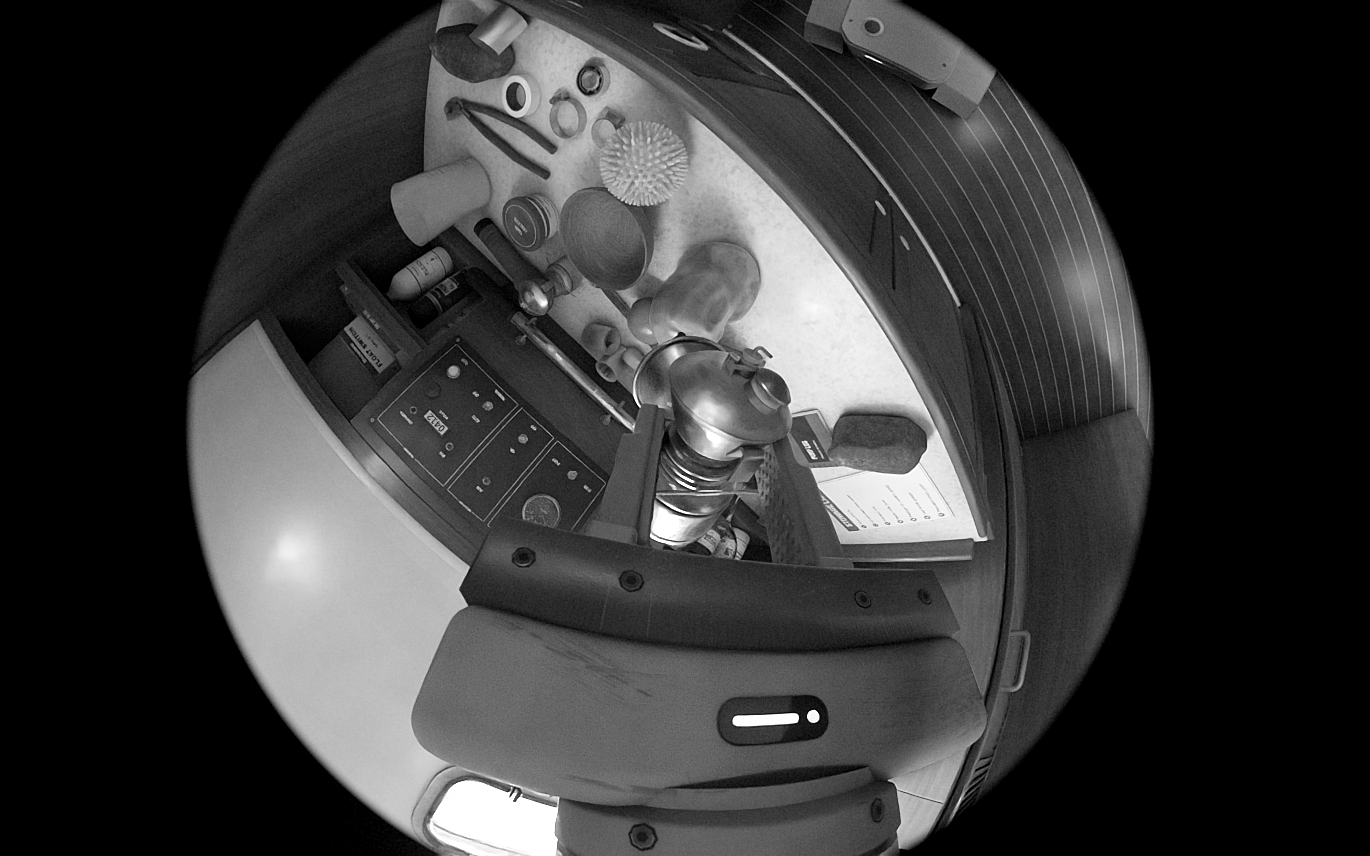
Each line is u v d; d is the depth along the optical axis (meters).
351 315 0.479
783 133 0.324
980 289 0.739
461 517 0.413
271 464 0.255
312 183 0.225
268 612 0.189
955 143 0.497
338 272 0.362
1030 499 0.786
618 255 0.365
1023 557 0.500
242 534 0.196
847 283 0.267
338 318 0.447
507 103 0.249
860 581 0.064
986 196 0.543
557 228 0.388
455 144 0.337
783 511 0.107
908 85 0.452
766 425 0.114
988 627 0.303
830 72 0.535
